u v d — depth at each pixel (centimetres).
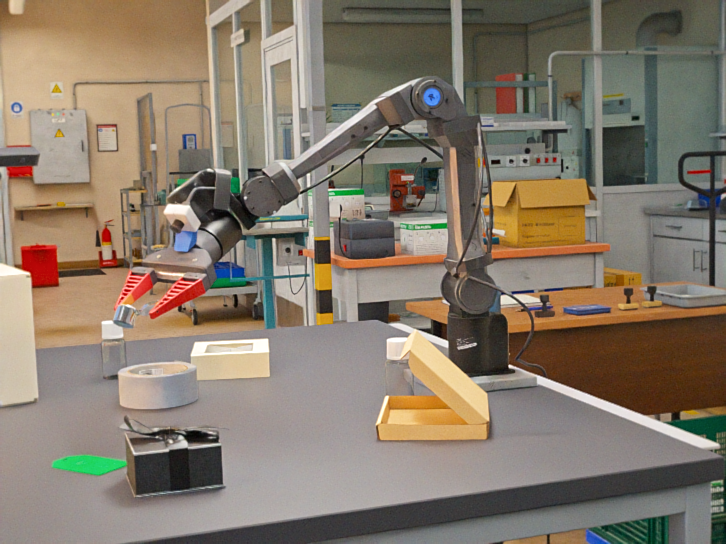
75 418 146.1
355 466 119.5
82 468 121.8
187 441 114.2
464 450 124.5
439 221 502.5
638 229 781.7
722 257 700.7
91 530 101.5
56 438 135.8
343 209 520.4
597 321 324.2
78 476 119.1
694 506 119.2
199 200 147.2
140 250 1239.2
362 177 697.5
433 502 107.6
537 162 720.3
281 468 119.7
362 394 155.1
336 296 493.8
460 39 724.8
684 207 761.7
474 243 156.1
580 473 114.3
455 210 155.8
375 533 106.9
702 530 119.9
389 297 480.7
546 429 132.6
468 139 154.3
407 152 712.8
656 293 348.8
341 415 143.0
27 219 1278.0
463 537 110.2
